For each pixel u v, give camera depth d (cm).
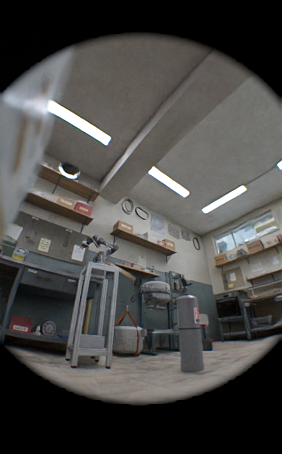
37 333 143.7
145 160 287.0
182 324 134.6
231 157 322.8
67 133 291.1
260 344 202.4
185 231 528.5
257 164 331.3
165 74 213.5
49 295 198.6
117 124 278.4
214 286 474.9
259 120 255.3
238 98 231.0
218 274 479.9
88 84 225.4
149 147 266.4
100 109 257.2
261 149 301.4
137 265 317.0
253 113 247.0
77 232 289.4
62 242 264.1
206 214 482.2
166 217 496.5
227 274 455.7
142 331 200.5
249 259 422.2
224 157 324.0
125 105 252.1
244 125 266.5
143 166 297.5
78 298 165.0
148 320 296.2
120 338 188.0
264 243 384.9
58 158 336.1
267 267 376.9
